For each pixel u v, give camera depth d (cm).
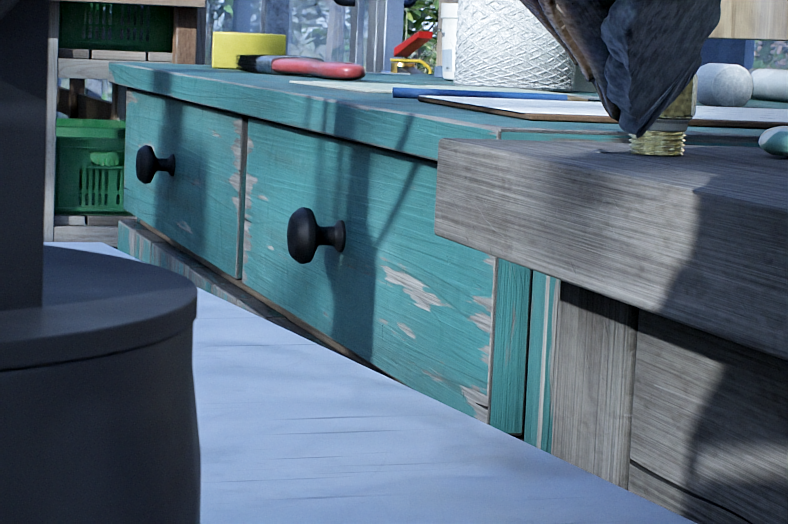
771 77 158.9
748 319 52.9
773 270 51.5
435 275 102.6
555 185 66.5
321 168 125.3
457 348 99.0
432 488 51.3
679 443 66.9
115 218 431.7
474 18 157.4
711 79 131.0
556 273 66.3
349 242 118.7
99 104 563.6
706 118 102.0
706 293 55.3
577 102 119.8
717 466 64.1
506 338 94.5
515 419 95.1
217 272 165.2
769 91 159.1
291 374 67.4
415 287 105.9
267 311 142.5
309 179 128.2
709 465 64.6
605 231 62.3
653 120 50.3
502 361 94.6
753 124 101.4
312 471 52.7
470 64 157.9
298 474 52.2
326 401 62.8
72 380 21.8
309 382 66.0
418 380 105.2
